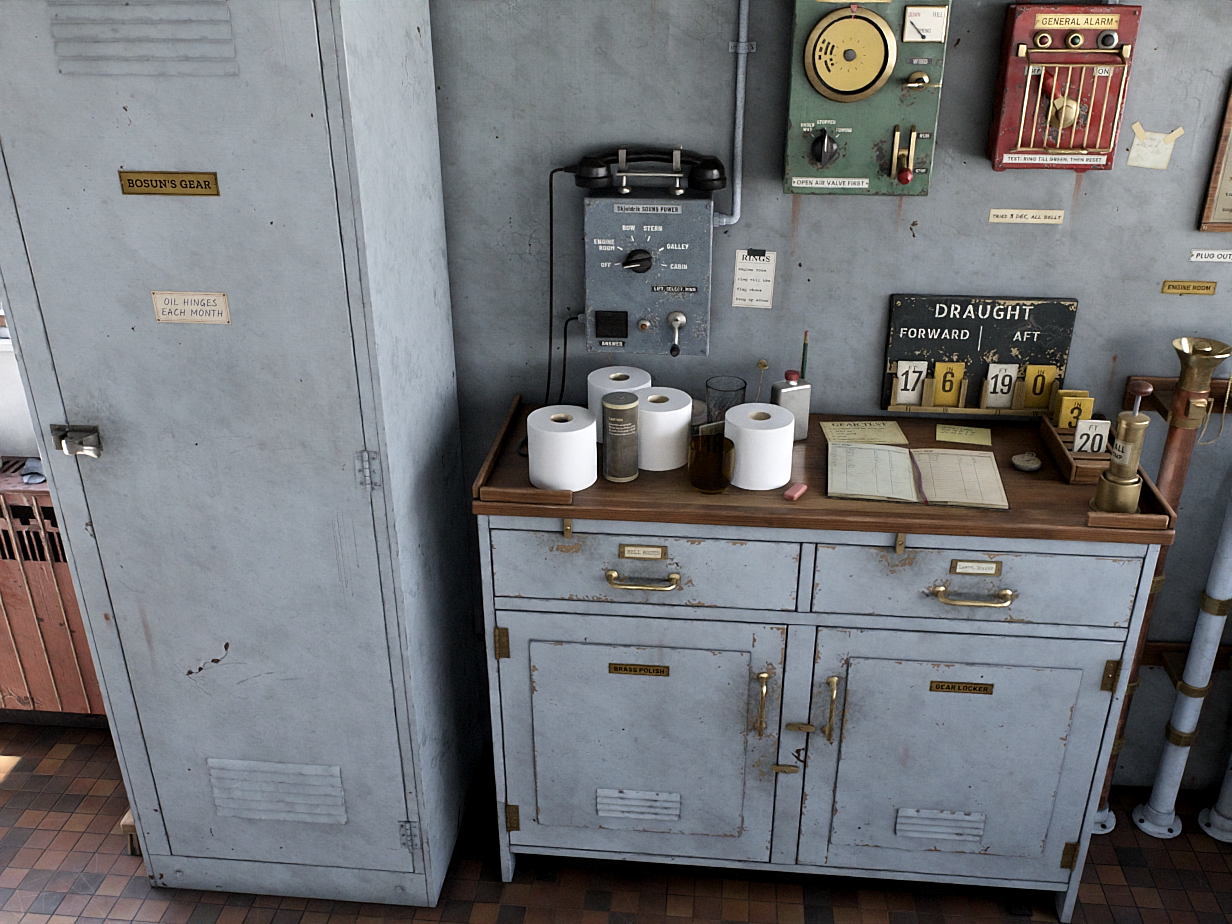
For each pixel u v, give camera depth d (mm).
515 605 2023
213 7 1543
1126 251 2057
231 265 1708
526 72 2020
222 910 2268
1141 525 1818
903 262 2105
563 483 1935
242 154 1631
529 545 1965
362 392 1781
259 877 2283
